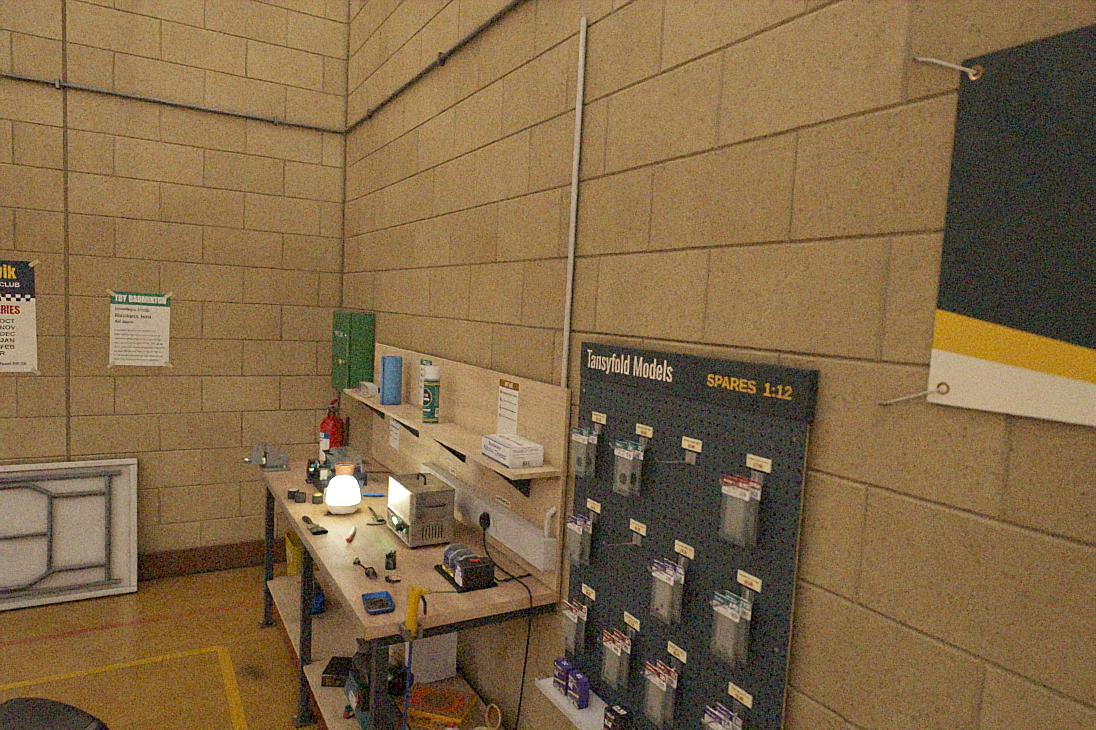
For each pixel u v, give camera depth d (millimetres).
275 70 4203
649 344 1791
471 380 2707
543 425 2221
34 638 3380
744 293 1508
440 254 3045
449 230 2955
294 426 4475
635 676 1800
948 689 1127
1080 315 962
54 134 3696
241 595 3980
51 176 3708
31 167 3664
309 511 2835
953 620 1120
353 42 4295
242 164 4165
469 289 2778
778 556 1395
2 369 3686
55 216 3735
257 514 4418
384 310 3748
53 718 1820
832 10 1316
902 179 1195
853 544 1278
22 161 3640
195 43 3978
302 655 2788
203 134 4046
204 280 4127
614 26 1923
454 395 2854
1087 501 962
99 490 3893
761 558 1433
